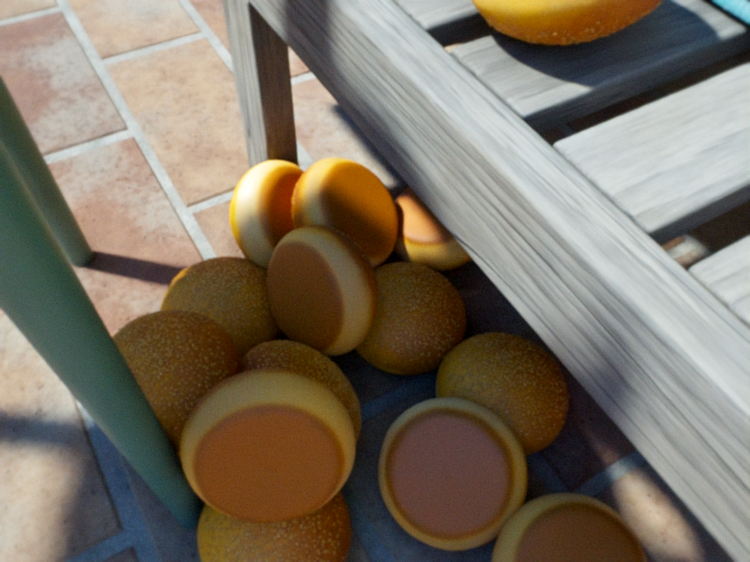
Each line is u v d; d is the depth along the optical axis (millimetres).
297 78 822
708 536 500
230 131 756
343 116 779
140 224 668
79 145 737
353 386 567
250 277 567
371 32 355
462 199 335
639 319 254
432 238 601
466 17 369
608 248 268
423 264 613
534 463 533
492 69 338
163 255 645
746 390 231
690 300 254
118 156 726
